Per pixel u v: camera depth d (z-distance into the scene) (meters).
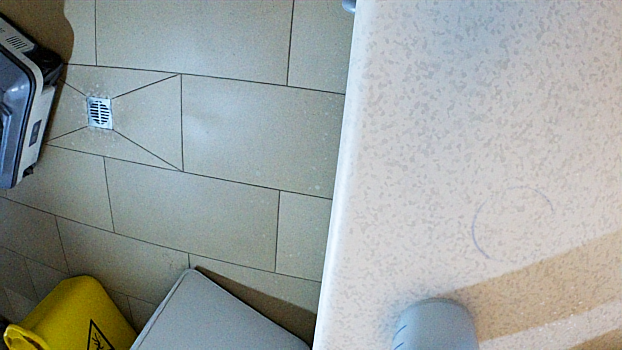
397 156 0.223
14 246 1.730
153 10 1.145
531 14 0.180
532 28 0.182
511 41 0.187
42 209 1.570
